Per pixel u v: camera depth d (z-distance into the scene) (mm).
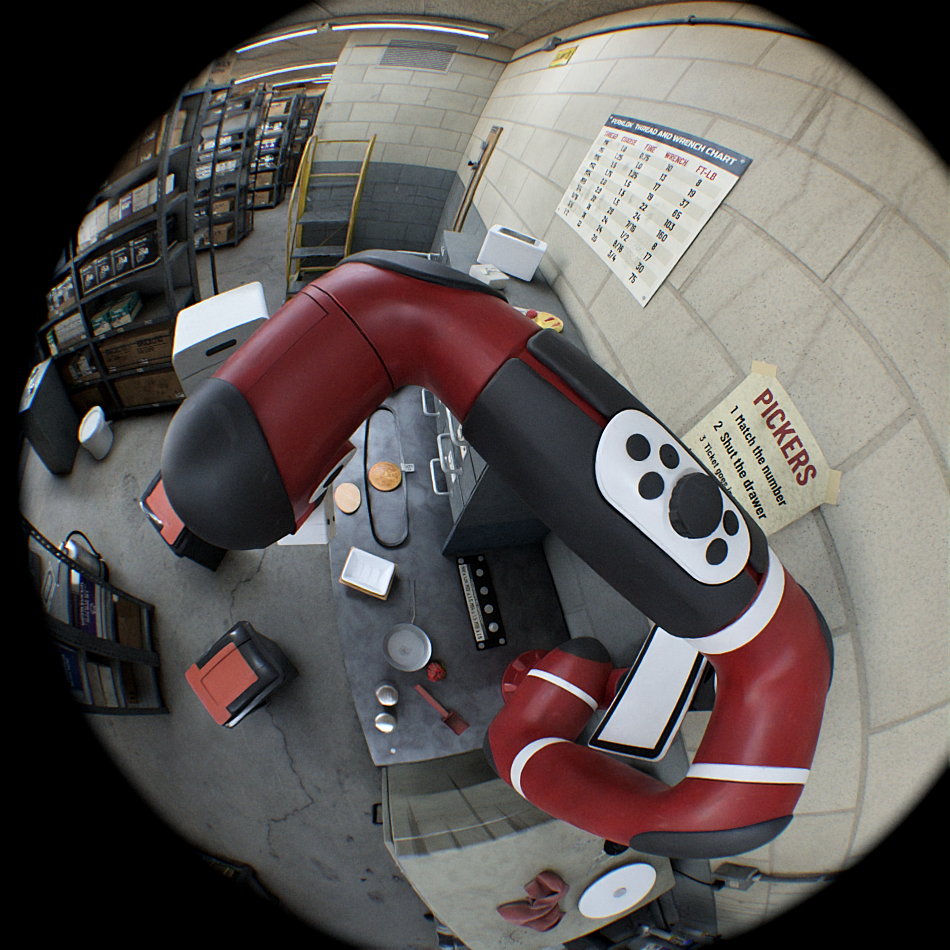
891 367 222
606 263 688
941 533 157
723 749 144
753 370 418
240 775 599
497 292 161
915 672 138
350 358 137
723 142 335
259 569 1281
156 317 809
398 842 313
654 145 475
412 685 658
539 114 894
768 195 312
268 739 831
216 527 101
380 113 1386
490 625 804
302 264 2399
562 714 417
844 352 283
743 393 439
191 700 688
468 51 1020
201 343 852
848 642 261
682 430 560
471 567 872
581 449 147
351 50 639
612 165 606
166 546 1011
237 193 1742
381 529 839
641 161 523
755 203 339
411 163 1950
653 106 432
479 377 152
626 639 683
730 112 283
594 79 560
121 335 710
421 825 402
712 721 180
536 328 158
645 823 129
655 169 496
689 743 477
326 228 2194
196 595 1012
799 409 360
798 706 134
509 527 809
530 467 157
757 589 157
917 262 133
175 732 491
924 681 116
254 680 704
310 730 977
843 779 156
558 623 890
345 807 787
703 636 170
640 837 121
